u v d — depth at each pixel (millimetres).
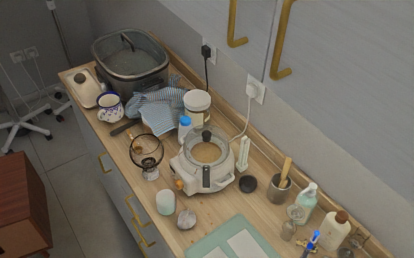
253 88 1074
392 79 344
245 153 1081
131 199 1275
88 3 2346
